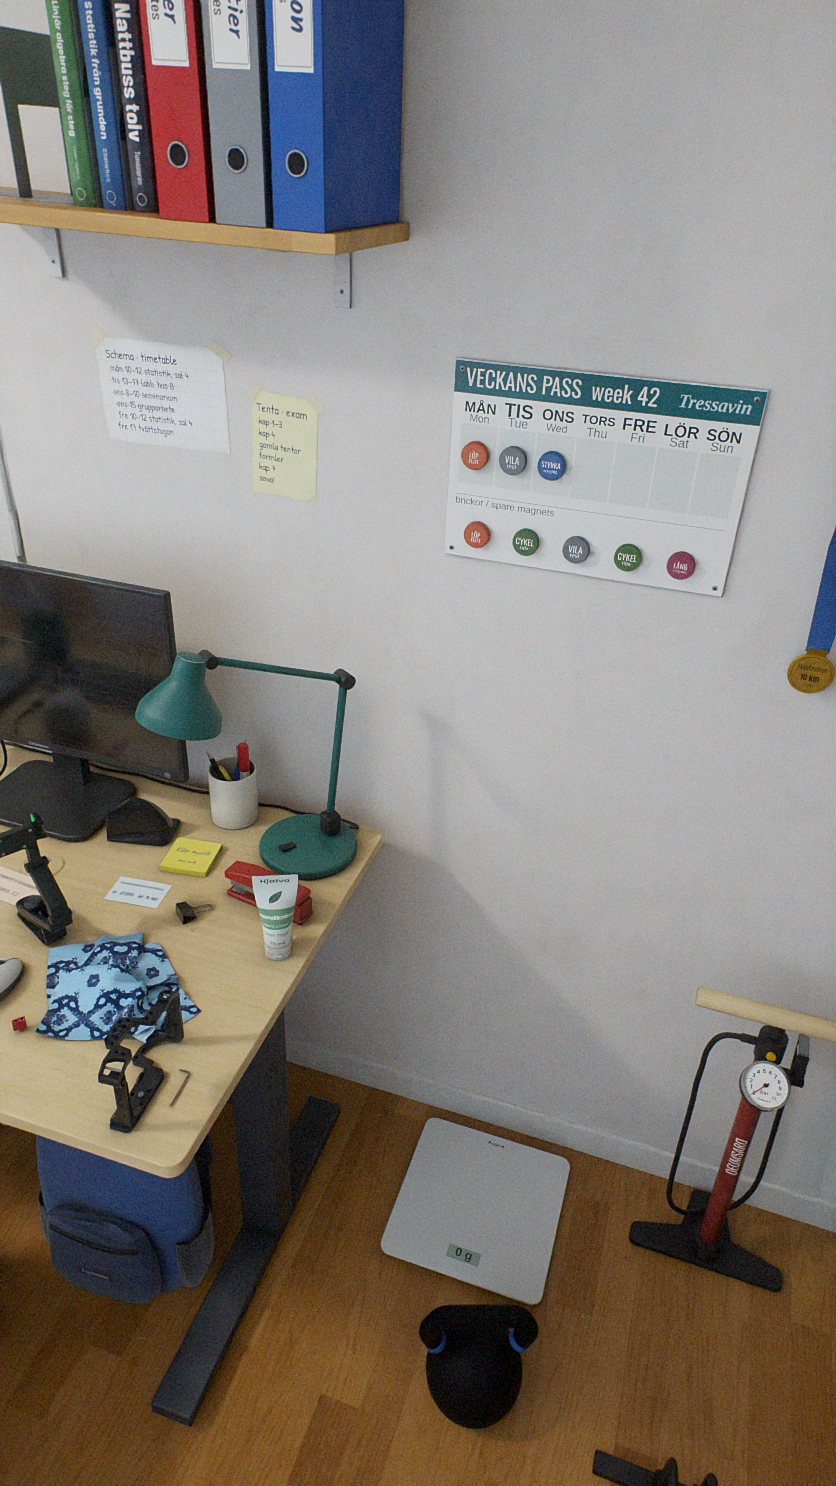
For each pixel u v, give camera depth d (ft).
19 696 5.129
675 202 3.698
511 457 4.298
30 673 5.021
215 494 4.928
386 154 3.721
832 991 5.250
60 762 5.558
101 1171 5.087
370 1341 5.422
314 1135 6.347
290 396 4.544
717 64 3.464
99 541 5.296
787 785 4.734
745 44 3.415
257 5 3.117
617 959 5.609
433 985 6.191
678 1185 6.317
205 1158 5.672
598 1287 5.734
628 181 3.712
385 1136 6.516
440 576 4.760
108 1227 5.168
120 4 3.384
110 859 5.107
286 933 4.471
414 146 3.880
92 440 4.998
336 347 4.366
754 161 3.564
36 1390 5.159
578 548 4.406
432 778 5.384
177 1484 4.838
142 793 5.627
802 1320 5.642
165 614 4.565
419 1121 6.627
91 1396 5.144
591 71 3.585
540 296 4.001
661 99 3.560
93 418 4.933
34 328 4.790
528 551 4.487
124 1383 5.200
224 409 4.681
